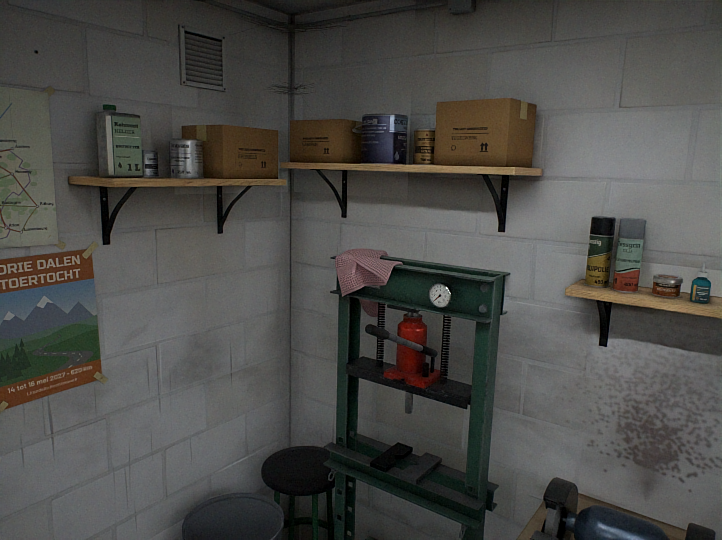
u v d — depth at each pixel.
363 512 2.373
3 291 1.506
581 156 1.664
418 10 1.911
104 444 1.813
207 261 2.058
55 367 1.648
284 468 2.233
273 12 2.163
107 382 1.794
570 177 1.692
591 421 1.753
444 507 1.708
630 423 1.682
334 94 2.167
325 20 2.116
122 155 1.565
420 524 2.202
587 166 1.658
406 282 1.684
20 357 1.565
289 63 2.267
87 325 1.710
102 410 1.792
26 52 1.479
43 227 1.567
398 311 2.127
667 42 1.496
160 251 1.889
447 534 2.132
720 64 1.435
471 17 1.804
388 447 1.938
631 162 1.587
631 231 1.490
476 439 1.622
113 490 1.863
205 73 1.927
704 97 1.464
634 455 1.688
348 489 2.033
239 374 2.266
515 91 1.753
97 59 1.633
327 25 2.143
